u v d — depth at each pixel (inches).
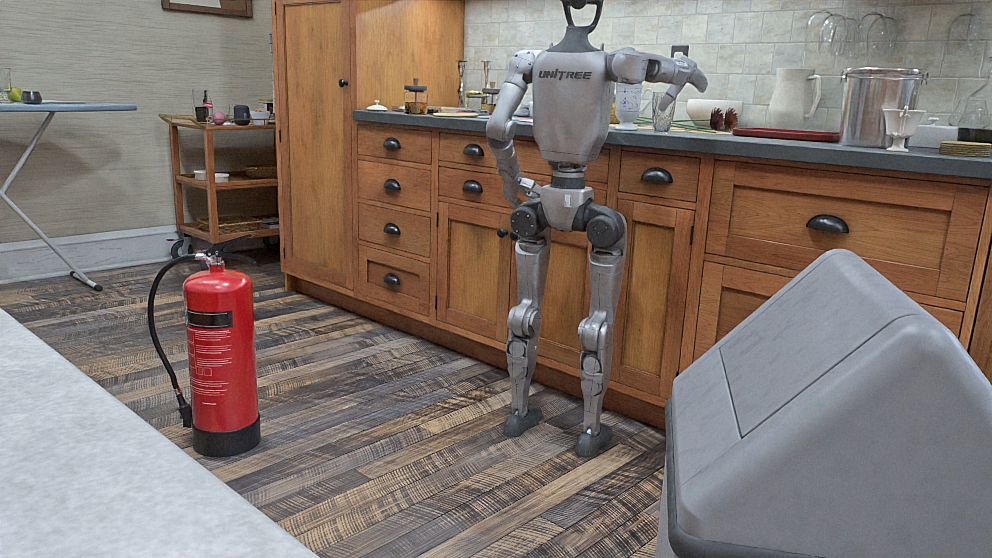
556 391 102.26
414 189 112.85
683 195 81.77
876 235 69.06
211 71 166.12
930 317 25.11
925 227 66.15
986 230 62.73
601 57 74.62
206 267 155.13
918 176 65.63
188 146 165.68
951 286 65.20
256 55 173.09
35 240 146.87
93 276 151.31
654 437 89.68
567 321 96.52
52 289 141.26
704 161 79.42
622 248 81.52
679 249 83.18
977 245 63.52
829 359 26.96
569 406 97.57
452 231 108.95
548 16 120.08
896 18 86.03
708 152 77.90
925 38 84.35
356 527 69.32
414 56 126.40
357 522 70.12
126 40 152.06
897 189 66.95
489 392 101.09
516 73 78.76
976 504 24.73
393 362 110.68
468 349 114.27
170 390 97.94
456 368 109.24
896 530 25.50
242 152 175.31
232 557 6.94
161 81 158.69
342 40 119.24
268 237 179.78
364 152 119.92
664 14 106.02
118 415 9.74
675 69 69.03
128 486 8.07
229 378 79.47
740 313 79.67
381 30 120.46
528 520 71.48
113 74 151.54
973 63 81.59
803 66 94.01
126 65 153.00
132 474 8.32
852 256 34.28
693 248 81.96
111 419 9.62
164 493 7.96
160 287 145.25
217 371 78.83
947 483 24.76
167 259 166.12
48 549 6.96
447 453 83.90
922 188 65.55
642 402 93.34
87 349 111.35
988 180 62.09
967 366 23.99
